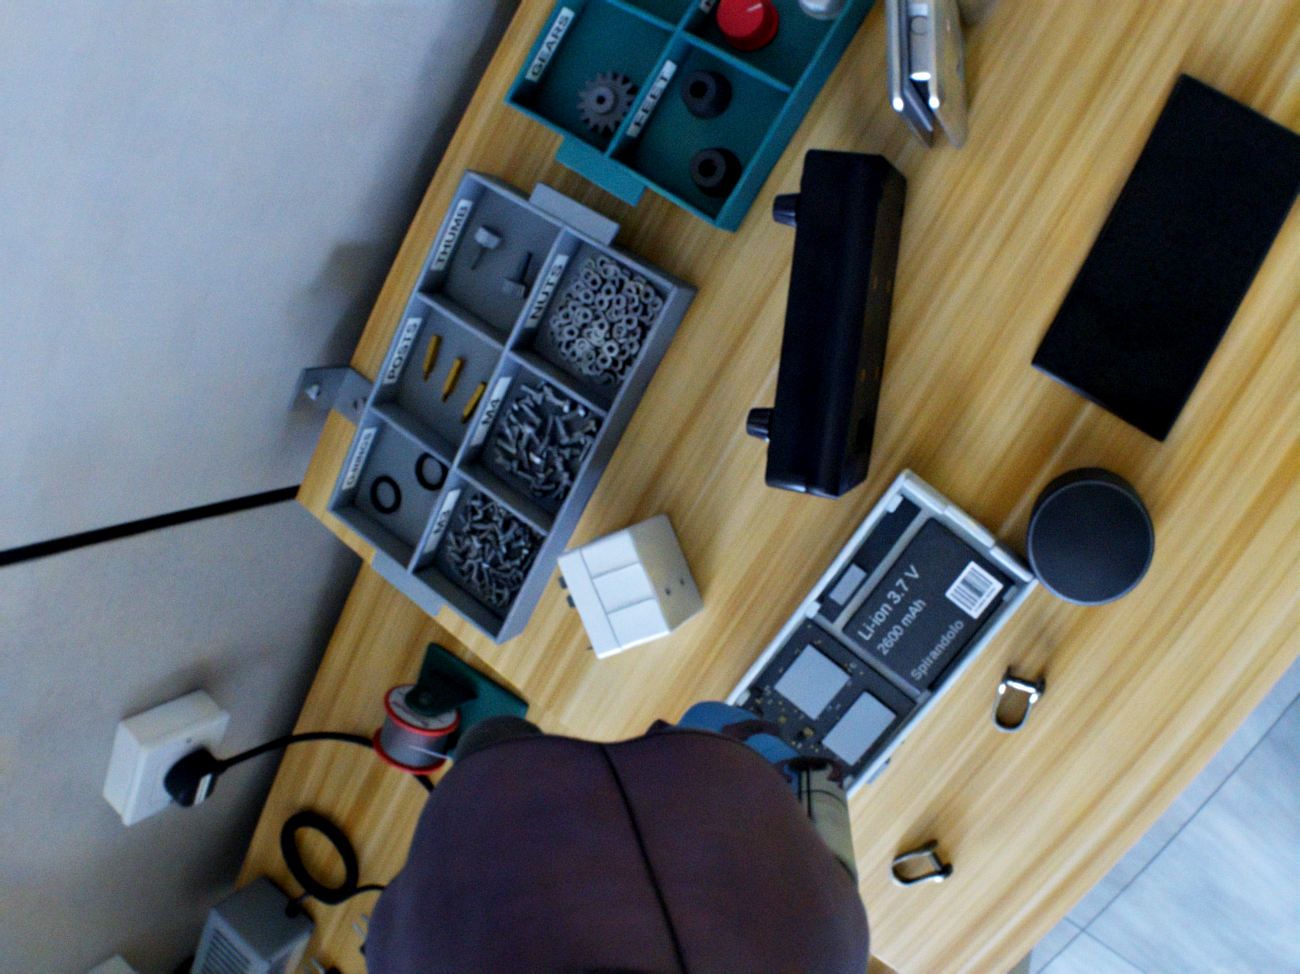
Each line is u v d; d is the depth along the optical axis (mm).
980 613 421
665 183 452
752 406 458
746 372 456
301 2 387
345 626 726
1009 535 421
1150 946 1243
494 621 519
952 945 461
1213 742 396
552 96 467
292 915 789
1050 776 429
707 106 425
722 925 128
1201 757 399
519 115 480
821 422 385
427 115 513
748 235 445
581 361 480
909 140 409
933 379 423
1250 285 359
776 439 393
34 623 470
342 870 779
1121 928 1258
